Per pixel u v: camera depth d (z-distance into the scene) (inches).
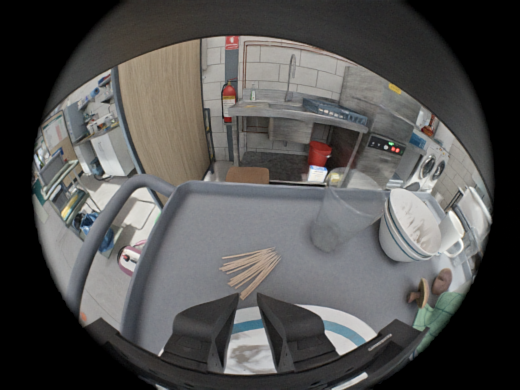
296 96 54.39
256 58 44.44
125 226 38.22
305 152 74.71
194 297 4.51
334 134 61.79
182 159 39.61
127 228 37.84
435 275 3.20
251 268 5.94
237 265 6.05
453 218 3.88
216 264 6.05
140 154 21.31
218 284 5.25
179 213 8.26
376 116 31.68
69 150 35.89
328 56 40.85
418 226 5.66
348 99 45.88
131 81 13.28
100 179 56.62
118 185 56.20
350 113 35.74
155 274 4.86
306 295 4.98
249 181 35.34
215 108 59.63
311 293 5.04
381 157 39.85
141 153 21.58
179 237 6.91
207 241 7.01
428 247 3.83
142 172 22.15
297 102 56.22
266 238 7.48
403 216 6.95
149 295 3.85
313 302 4.66
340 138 56.21
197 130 47.59
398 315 2.66
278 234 7.71
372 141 37.28
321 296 4.86
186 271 5.46
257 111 35.82
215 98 56.35
